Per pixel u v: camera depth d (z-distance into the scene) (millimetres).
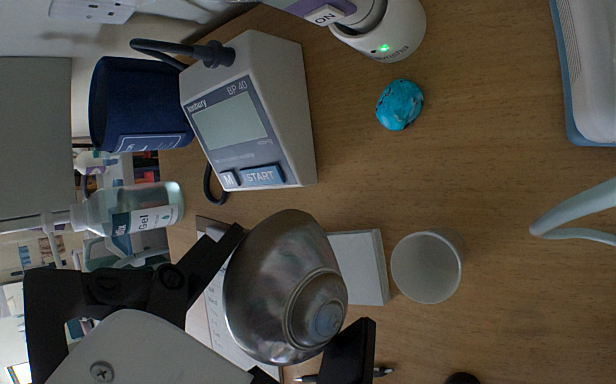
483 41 179
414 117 207
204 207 417
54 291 73
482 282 196
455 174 205
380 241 246
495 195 187
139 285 93
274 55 248
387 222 244
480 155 192
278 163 267
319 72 271
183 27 388
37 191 369
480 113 188
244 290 122
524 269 176
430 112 212
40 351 58
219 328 427
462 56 191
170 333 68
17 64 333
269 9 303
